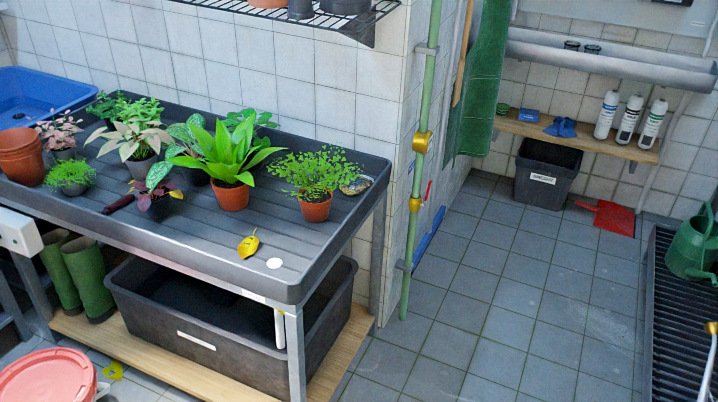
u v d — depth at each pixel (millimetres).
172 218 1671
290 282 1355
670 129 2736
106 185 1802
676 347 2060
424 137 1827
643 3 2523
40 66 2380
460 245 2787
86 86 2239
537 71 2911
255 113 1854
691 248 2274
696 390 1929
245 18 1802
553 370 2183
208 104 2077
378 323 2331
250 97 1971
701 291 2296
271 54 1834
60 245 2001
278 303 1432
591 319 2406
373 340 2281
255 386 1914
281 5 1458
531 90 2978
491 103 2496
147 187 1621
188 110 2104
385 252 2094
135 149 1669
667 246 2548
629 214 3036
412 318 2384
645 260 2732
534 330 2347
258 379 1875
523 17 2797
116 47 2123
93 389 1779
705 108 2664
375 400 2052
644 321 2405
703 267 2298
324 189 1688
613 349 2276
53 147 1816
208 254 1430
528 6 2739
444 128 2107
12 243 1761
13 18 2289
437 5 1590
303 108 1896
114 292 1967
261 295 1445
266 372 1822
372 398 2059
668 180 2922
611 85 2791
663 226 2653
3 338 2238
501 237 2847
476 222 2944
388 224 2012
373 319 2210
